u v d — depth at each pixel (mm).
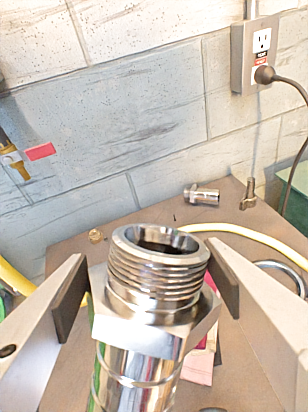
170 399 88
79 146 447
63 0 326
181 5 376
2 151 355
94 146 457
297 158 422
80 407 312
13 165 374
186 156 546
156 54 404
